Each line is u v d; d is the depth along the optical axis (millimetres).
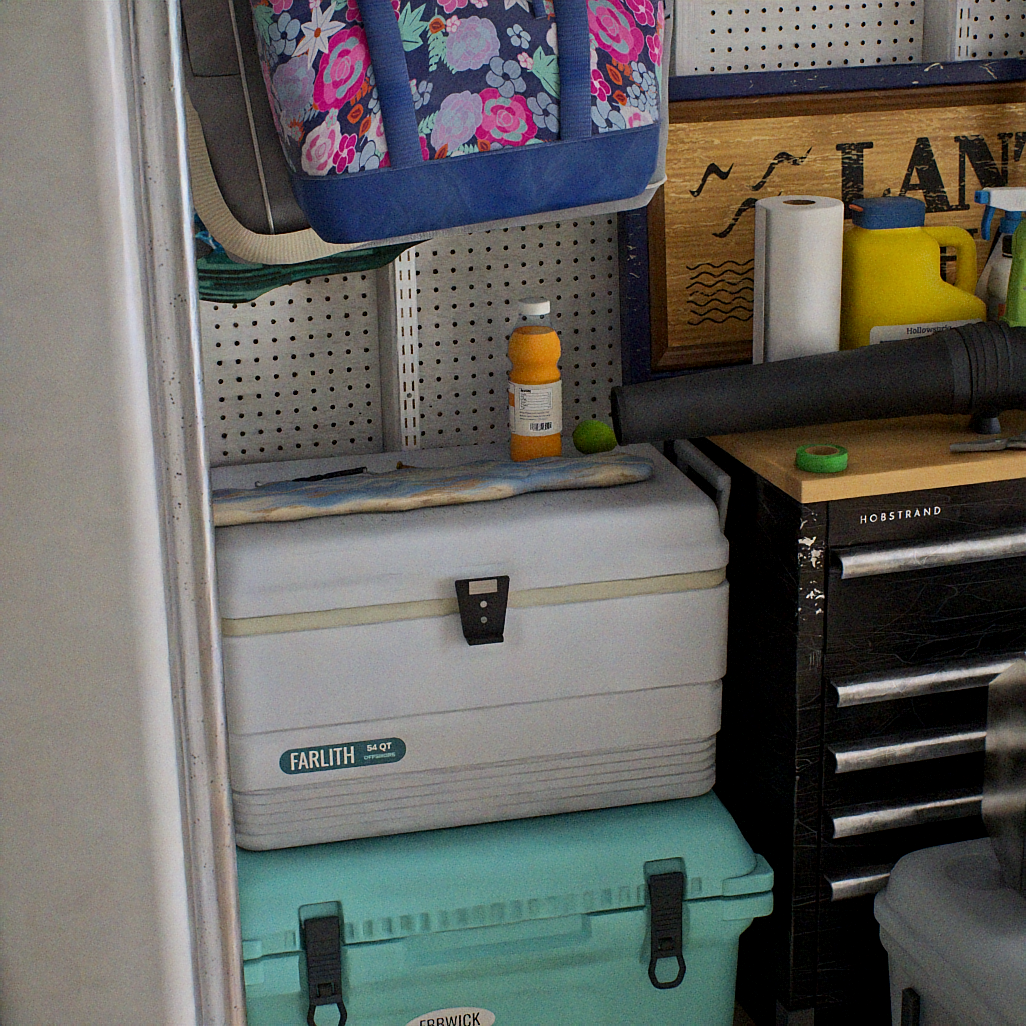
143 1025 830
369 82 2266
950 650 2607
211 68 2397
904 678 2571
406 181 2316
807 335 2672
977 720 2652
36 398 745
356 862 2525
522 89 2319
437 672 2522
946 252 2951
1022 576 2605
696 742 2647
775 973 2728
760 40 2904
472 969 2561
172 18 1088
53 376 744
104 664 781
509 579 2493
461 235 2858
